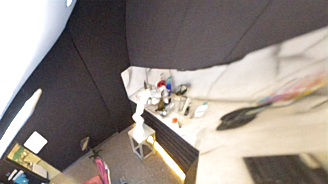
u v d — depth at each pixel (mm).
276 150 793
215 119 1052
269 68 885
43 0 526
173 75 1381
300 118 823
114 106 2405
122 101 2327
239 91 996
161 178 1962
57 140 2997
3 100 1140
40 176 4157
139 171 2339
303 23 632
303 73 838
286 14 645
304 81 846
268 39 681
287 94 862
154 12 1013
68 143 3160
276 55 858
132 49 1441
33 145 2931
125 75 1864
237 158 851
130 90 2126
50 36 973
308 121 805
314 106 802
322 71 813
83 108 2433
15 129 601
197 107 1215
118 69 1771
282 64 858
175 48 969
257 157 802
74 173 3739
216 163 904
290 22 645
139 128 1779
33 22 531
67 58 1594
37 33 650
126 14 1267
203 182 908
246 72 941
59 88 1987
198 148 1045
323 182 684
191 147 1164
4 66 535
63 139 3015
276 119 863
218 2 747
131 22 1248
